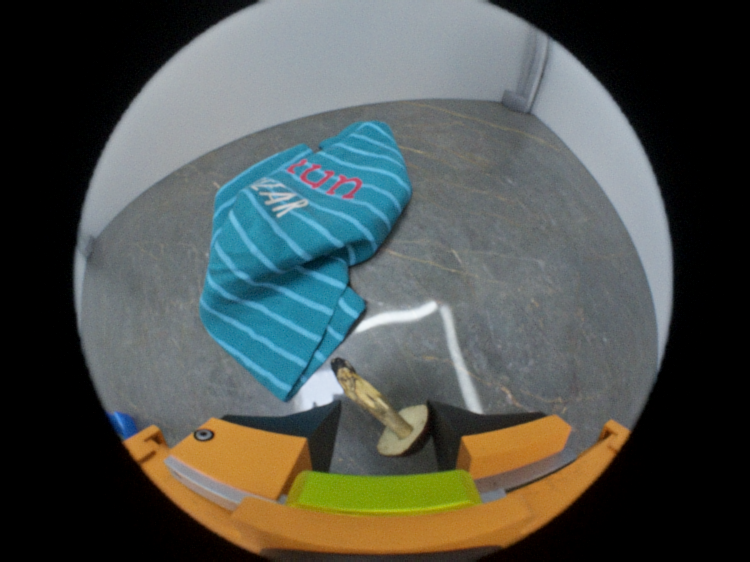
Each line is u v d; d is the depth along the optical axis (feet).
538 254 0.721
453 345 0.615
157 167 0.927
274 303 0.651
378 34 0.730
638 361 0.503
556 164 0.941
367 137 0.816
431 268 0.708
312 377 0.591
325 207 0.654
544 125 1.127
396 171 0.723
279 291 0.654
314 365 0.598
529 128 1.080
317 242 0.575
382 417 0.346
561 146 1.030
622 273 0.678
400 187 0.713
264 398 0.565
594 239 0.748
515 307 0.649
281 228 0.553
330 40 0.717
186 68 0.498
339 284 0.632
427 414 0.335
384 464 0.493
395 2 0.524
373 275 0.704
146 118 0.591
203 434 0.167
